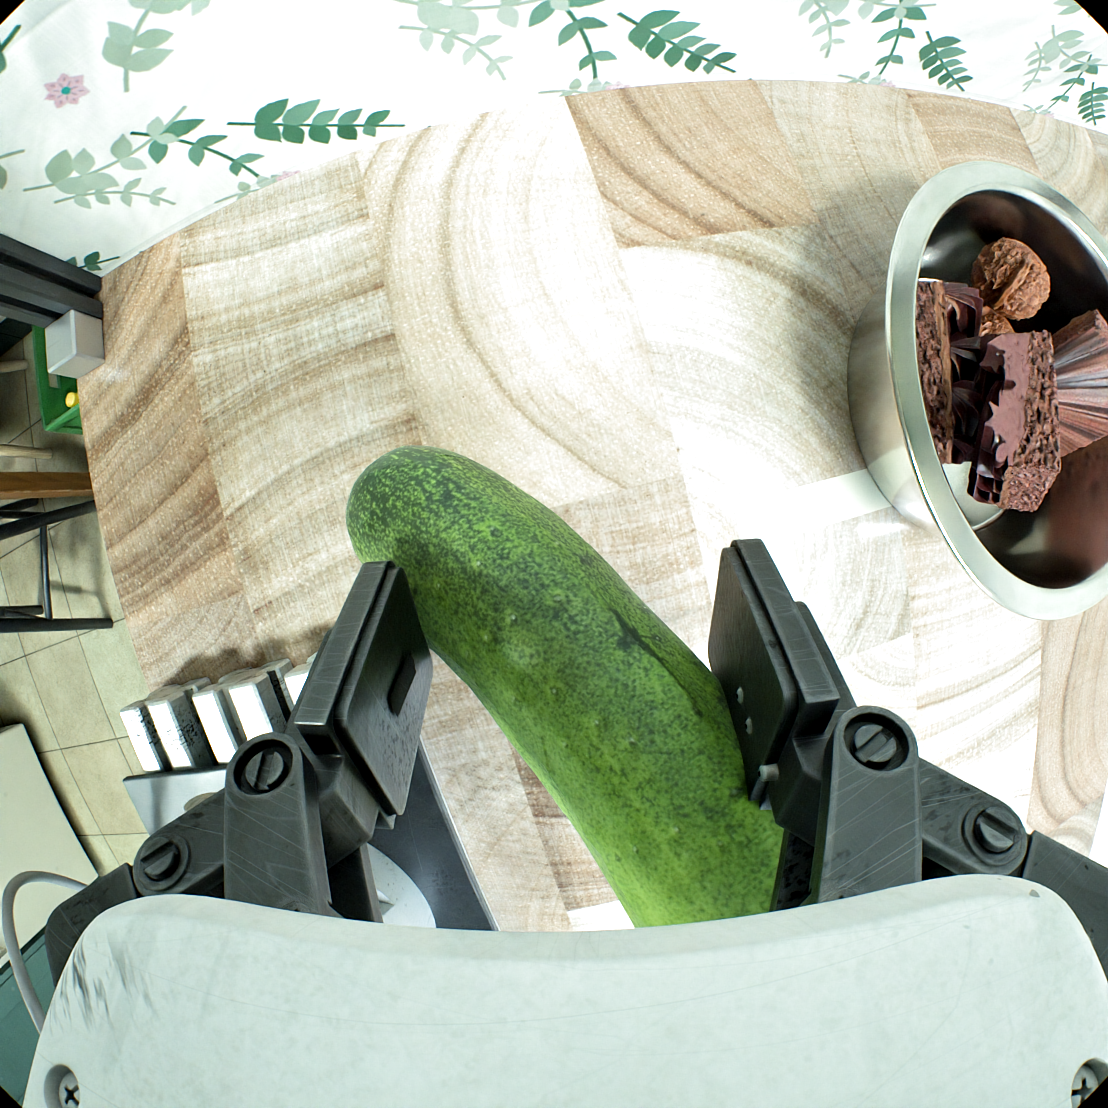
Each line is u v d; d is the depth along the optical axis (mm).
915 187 222
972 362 175
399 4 133
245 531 245
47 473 784
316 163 220
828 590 249
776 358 236
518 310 233
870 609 250
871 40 172
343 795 68
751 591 82
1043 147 212
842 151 220
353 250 229
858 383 217
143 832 1144
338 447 240
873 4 144
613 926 273
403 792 87
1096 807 273
